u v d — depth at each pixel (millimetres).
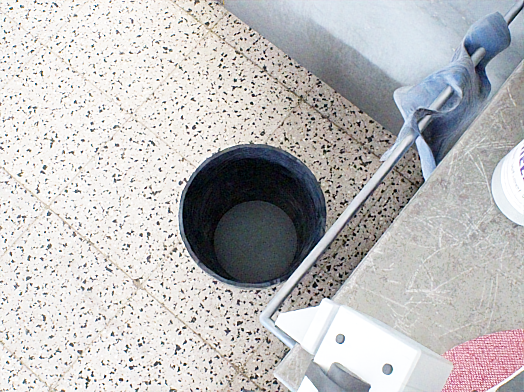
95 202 1621
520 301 685
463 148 724
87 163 1644
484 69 856
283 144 1650
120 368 1529
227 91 1684
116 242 1597
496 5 1003
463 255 697
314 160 1640
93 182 1633
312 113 1668
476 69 859
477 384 665
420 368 343
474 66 830
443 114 834
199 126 1663
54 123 1669
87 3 1746
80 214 1614
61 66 1705
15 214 1616
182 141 1655
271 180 1462
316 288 1567
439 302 686
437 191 713
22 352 1540
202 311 1557
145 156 1647
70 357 1536
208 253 1463
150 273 1579
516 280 690
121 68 1702
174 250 1591
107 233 1603
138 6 1742
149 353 1536
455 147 725
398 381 341
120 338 1545
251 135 1657
